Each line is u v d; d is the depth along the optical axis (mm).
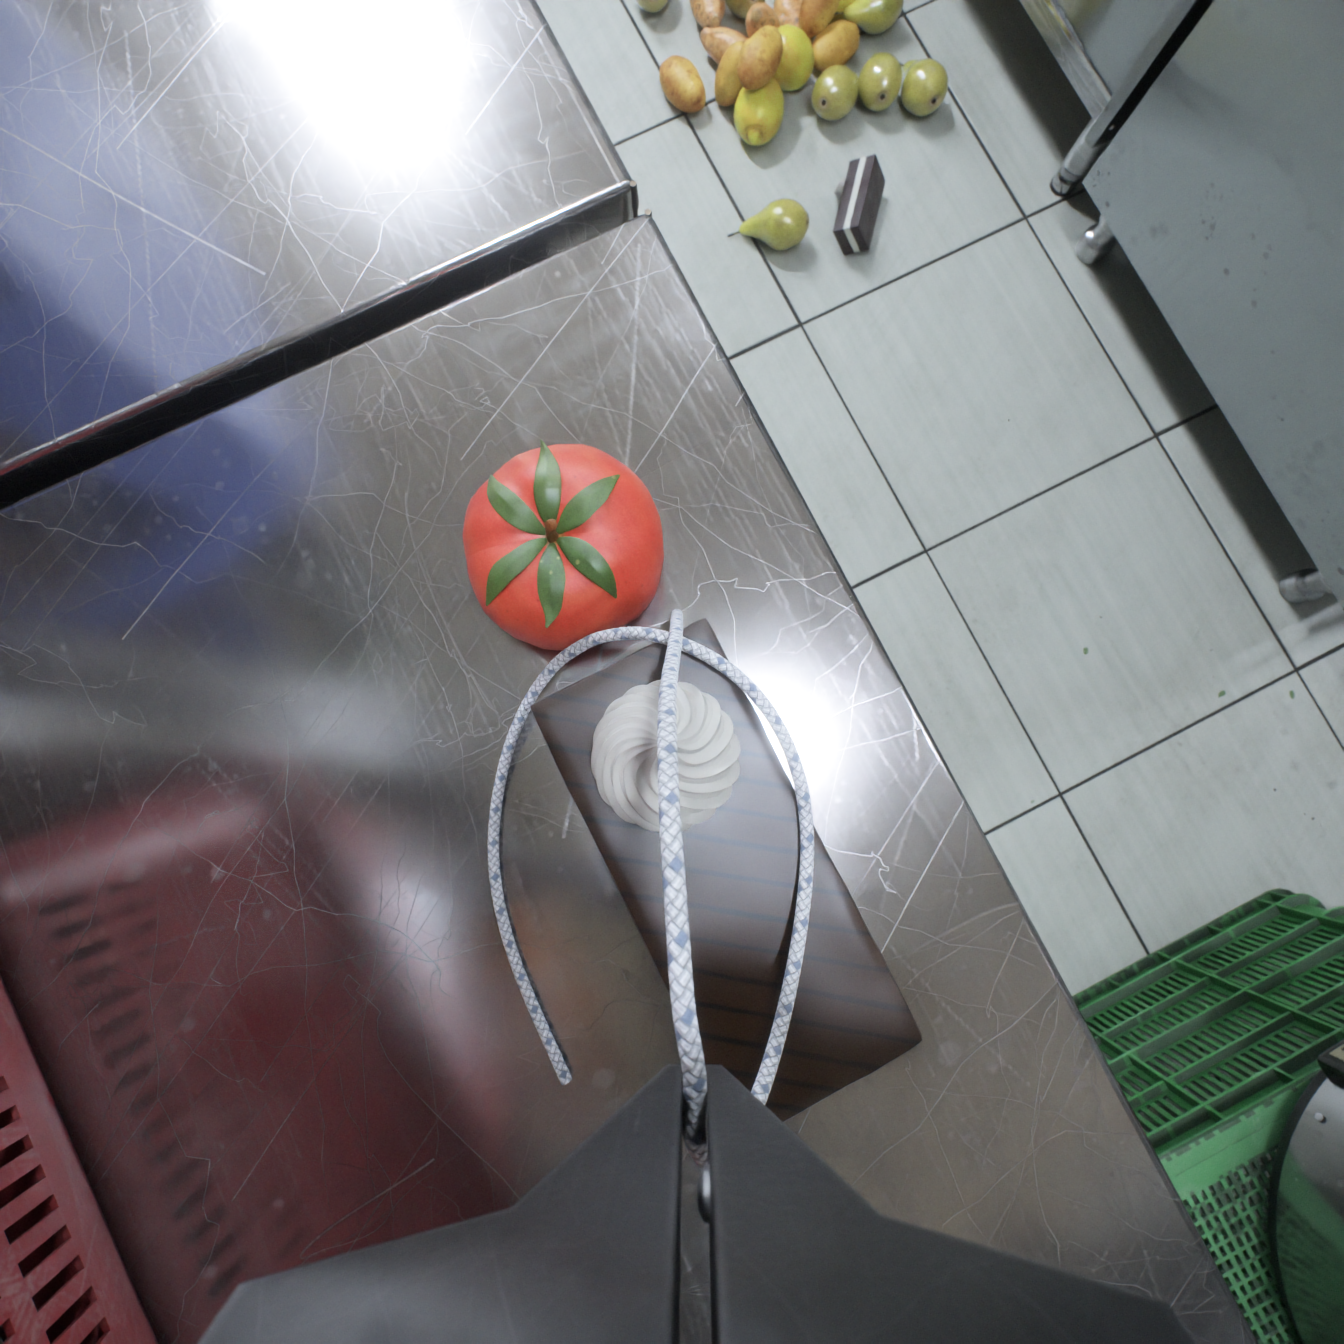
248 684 224
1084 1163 210
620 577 188
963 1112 211
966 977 216
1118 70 927
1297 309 821
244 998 214
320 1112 210
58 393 234
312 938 216
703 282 1096
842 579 229
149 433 246
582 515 185
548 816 220
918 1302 59
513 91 247
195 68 247
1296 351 843
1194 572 1050
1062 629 1040
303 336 239
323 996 214
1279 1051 744
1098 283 1100
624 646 226
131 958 215
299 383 235
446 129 246
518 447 233
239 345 237
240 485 231
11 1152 204
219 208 242
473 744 222
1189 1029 829
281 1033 213
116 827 219
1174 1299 206
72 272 239
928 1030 214
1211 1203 666
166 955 215
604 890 218
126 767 221
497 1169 209
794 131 1125
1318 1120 632
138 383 235
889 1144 210
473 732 223
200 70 247
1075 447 1070
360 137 245
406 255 240
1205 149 833
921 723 224
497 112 246
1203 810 1012
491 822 216
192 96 246
